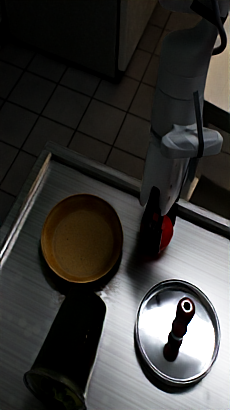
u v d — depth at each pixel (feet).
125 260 2.388
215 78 3.384
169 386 2.073
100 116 6.770
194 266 2.394
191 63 1.766
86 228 2.457
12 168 6.185
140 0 6.604
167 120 1.905
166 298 2.277
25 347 2.125
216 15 1.622
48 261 2.275
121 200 2.581
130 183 2.572
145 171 2.049
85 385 1.851
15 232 2.435
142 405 2.024
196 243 2.466
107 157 6.380
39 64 7.267
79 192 2.592
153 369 2.043
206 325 2.216
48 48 7.192
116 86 7.114
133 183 2.573
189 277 2.359
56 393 1.885
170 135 1.833
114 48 6.619
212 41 1.723
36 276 2.312
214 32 1.694
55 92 6.970
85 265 2.343
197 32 1.772
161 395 2.051
